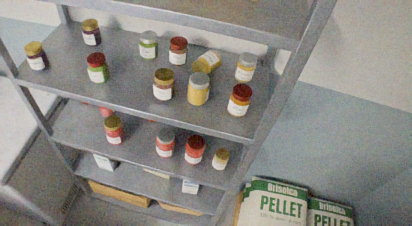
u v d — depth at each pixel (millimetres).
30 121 1206
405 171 1308
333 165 1440
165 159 1128
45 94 1316
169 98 812
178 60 896
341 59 911
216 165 1082
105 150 1124
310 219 1566
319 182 1622
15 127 1176
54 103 1309
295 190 1559
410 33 757
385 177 1409
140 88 853
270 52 926
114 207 1822
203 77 775
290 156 1471
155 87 780
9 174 1069
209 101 846
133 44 986
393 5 710
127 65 913
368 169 1389
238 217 1747
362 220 1579
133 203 1706
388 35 787
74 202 1807
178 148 1167
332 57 916
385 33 785
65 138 1138
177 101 834
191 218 1716
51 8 1045
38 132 1228
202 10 516
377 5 726
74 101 1269
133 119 1238
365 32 804
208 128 783
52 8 1044
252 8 543
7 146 1110
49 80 840
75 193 1780
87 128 1182
